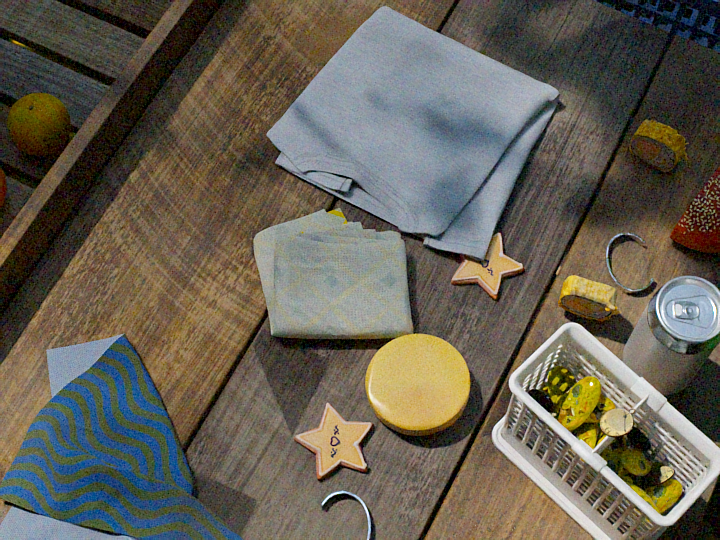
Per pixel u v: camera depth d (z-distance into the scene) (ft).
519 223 3.722
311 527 3.303
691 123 3.885
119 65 4.081
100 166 3.804
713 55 4.005
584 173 3.802
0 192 3.707
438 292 3.618
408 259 3.666
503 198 3.707
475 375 3.503
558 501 3.311
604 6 4.094
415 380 3.416
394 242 3.603
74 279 3.633
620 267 3.655
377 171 3.764
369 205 3.730
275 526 3.304
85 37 4.133
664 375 3.309
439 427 3.365
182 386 3.486
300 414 3.448
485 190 3.734
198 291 3.619
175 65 3.996
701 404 3.462
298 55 3.998
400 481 3.363
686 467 3.077
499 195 3.709
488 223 3.672
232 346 3.542
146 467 3.340
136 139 3.852
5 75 4.063
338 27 4.044
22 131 3.768
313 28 4.047
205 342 3.547
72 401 3.444
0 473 3.364
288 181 3.786
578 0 4.104
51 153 3.927
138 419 3.404
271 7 4.085
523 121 3.812
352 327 3.490
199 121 3.882
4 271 3.504
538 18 4.068
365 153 3.774
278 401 3.465
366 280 3.556
